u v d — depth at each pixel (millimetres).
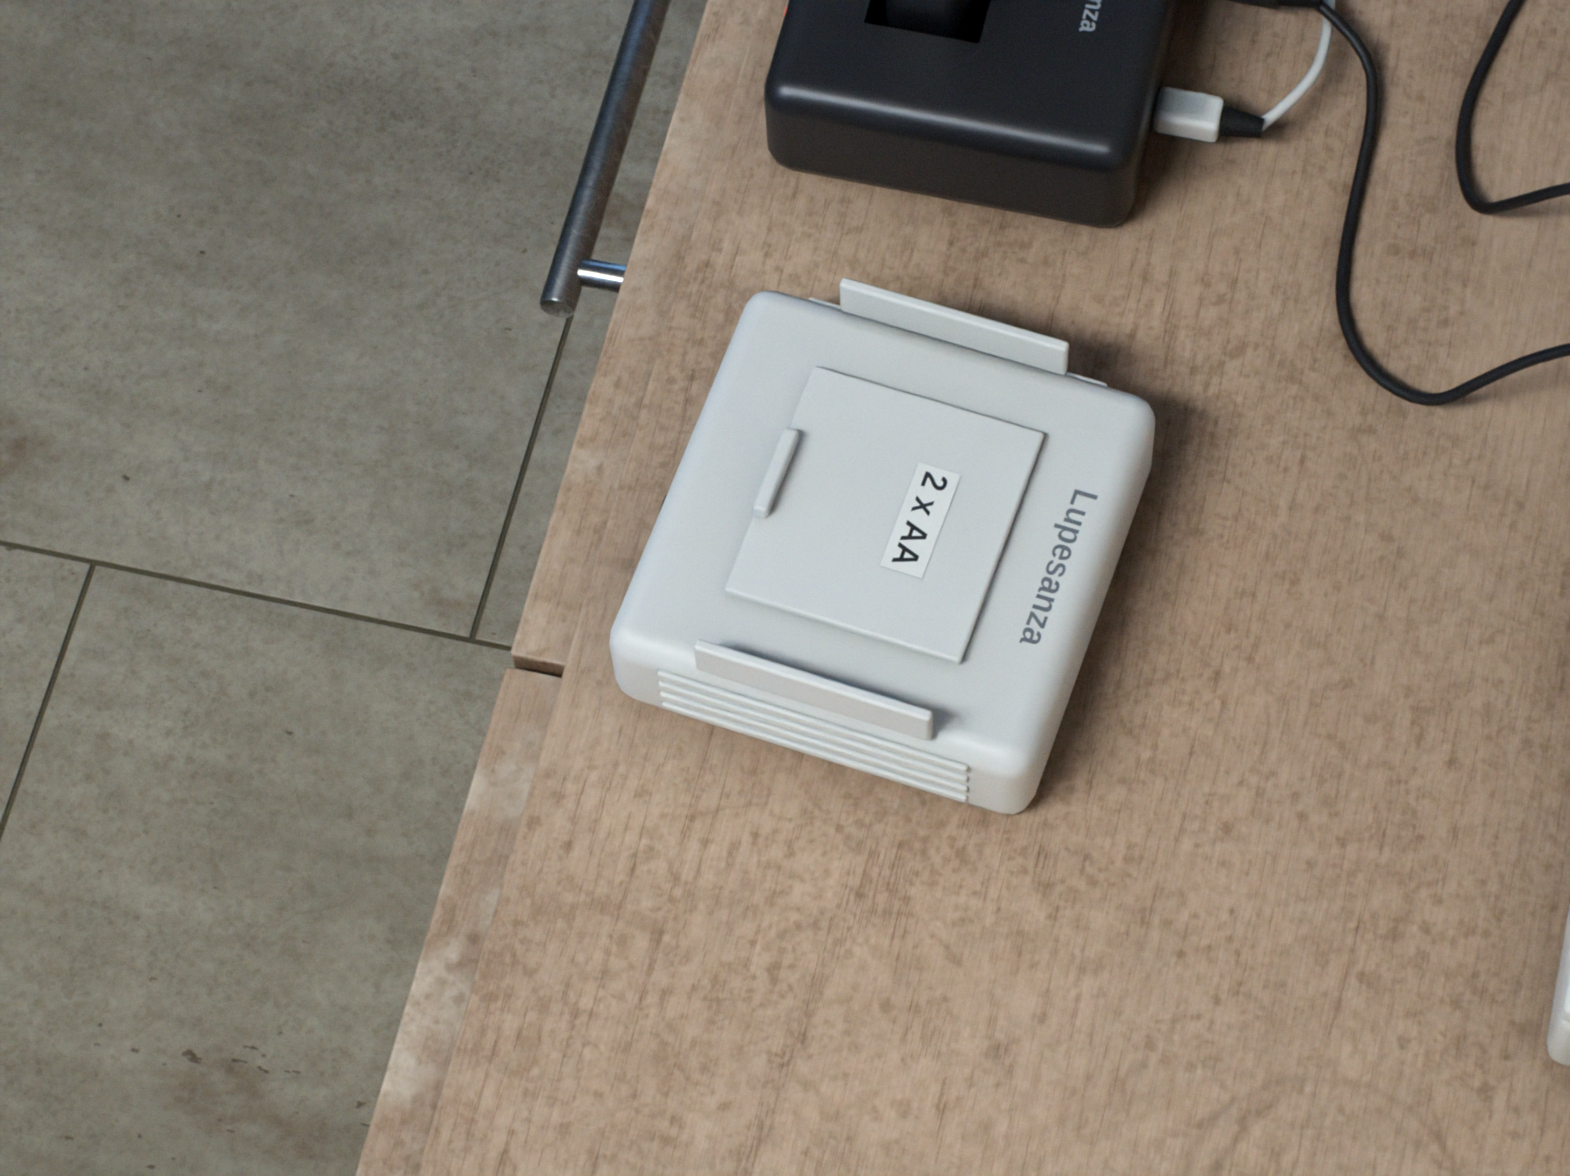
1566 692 976
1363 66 1053
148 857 1840
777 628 955
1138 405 979
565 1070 942
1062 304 1031
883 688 947
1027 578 958
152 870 1837
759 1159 931
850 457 971
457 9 2048
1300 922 952
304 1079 1788
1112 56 1018
